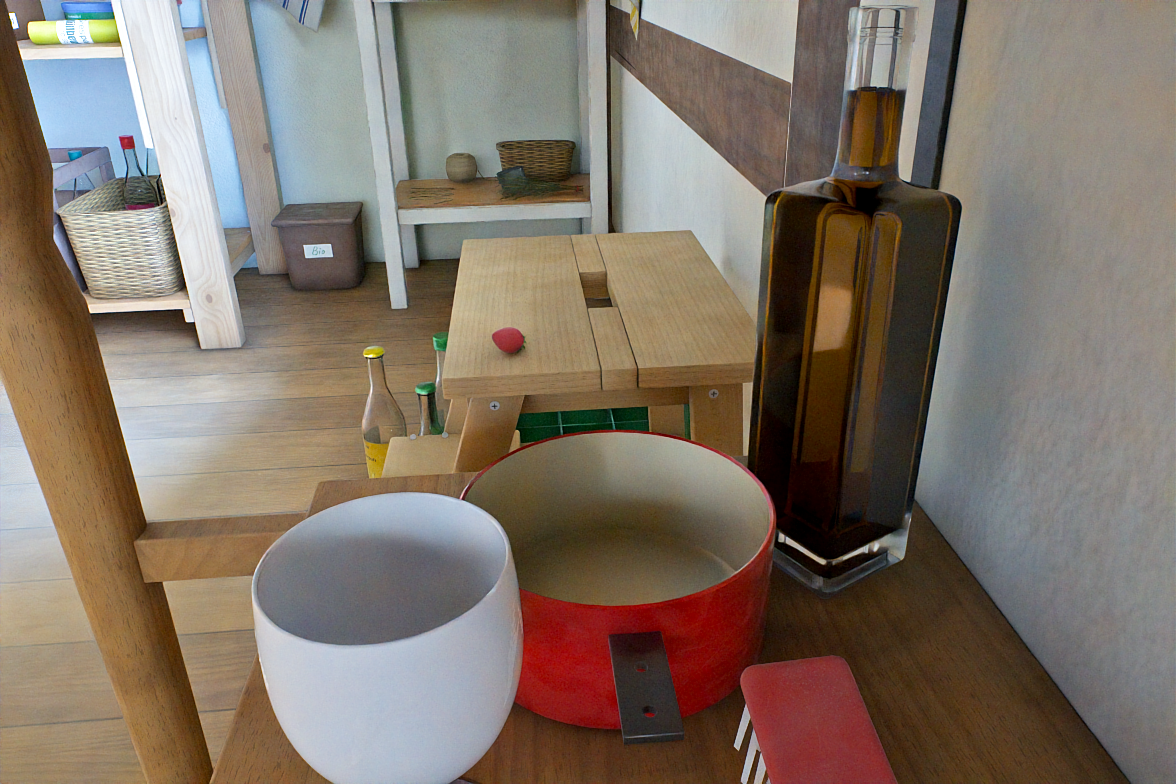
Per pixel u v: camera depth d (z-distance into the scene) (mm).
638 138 1821
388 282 2206
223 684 1080
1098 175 384
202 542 596
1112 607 390
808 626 475
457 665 270
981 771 389
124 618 603
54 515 567
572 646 388
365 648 257
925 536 546
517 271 962
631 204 1995
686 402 799
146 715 642
